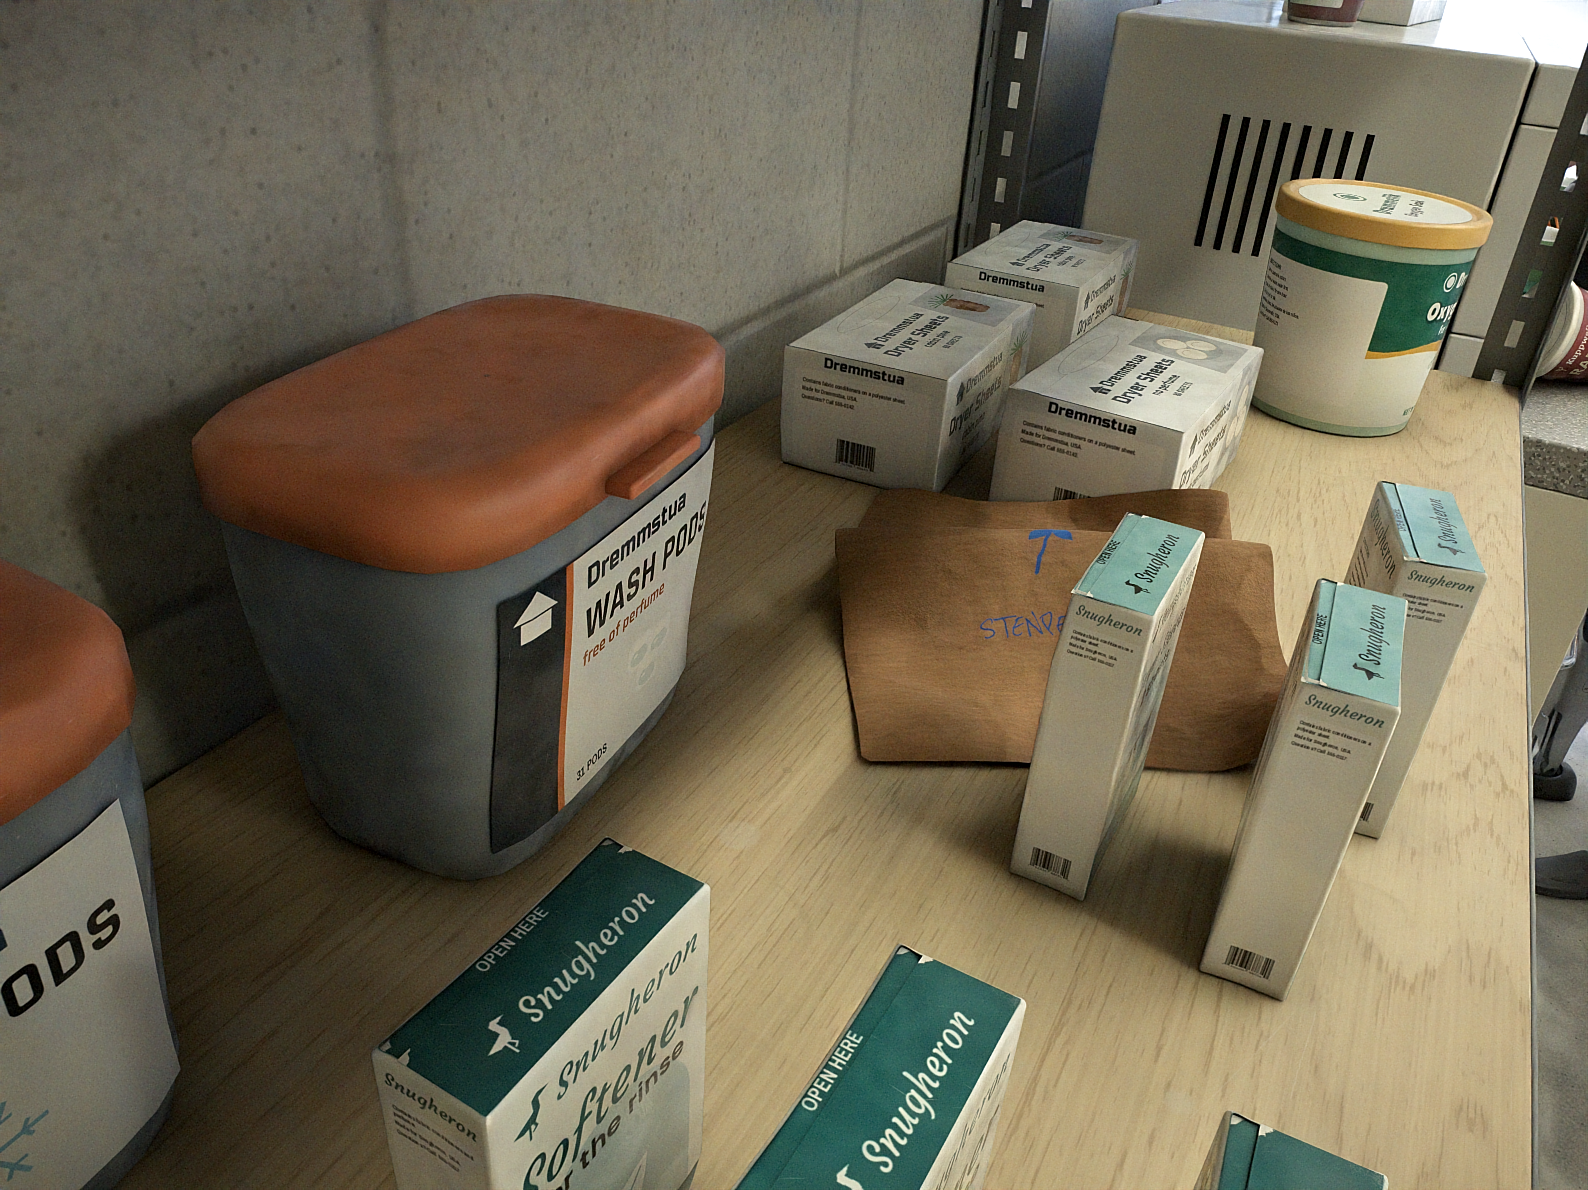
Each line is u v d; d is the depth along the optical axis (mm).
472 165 481
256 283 405
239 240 394
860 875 401
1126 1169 312
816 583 567
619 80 548
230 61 372
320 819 408
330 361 370
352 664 332
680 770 443
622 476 345
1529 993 372
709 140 630
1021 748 458
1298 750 324
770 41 655
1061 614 511
